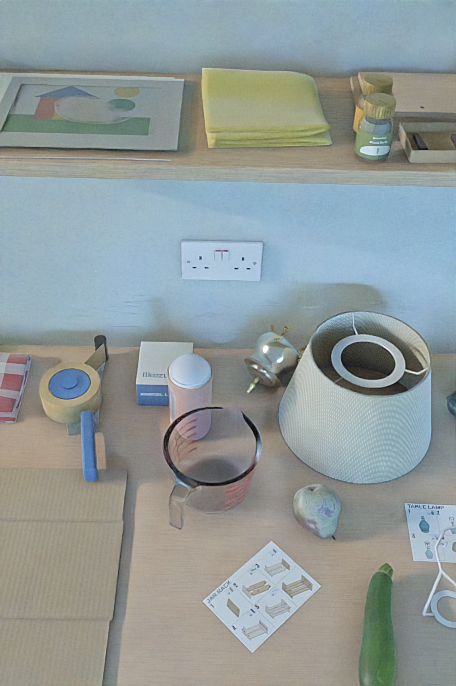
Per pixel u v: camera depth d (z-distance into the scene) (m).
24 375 1.388
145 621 1.066
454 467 1.278
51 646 1.029
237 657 1.033
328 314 1.434
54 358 1.438
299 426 1.261
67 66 1.085
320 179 0.920
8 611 1.063
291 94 0.996
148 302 1.412
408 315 1.436
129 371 1.419
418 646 1.051
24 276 1.367
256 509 1.206
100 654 1.023
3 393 1.342
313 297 1.403
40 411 1.341
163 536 1.166
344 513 1.205
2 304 1.416
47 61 1.080
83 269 1.355
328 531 1.147
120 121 0.965
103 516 1.180
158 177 0.918
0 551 1.131
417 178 0.919
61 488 1.216
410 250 1.324
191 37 1.055
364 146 0.907
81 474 1.237
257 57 1.075
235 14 1.032
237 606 1.085
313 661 1.032
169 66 1.085
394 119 0.998
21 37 1.055
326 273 1.361
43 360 1.433
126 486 1.231
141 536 1.165
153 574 1.119
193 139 0.954
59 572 1.109
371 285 1.382
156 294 1.398
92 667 1.010
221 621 1.069
